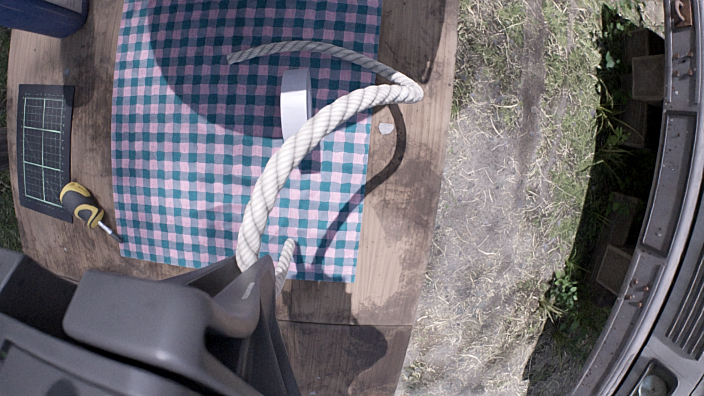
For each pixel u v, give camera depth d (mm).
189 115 281
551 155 1195
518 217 1257
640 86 881
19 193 279
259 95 281
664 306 731
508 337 1436
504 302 1370
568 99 1135
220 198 304
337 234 320
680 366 562
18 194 282
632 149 1214
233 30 263
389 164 306
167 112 278
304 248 322
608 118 1128
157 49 260
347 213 315
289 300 338
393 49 278
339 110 130
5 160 331
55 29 206
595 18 994
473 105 1127
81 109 267
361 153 301
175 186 297
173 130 283
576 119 1160
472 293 1338
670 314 671
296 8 262
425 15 270
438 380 1478
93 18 240
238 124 287
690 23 528
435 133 301
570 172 1221
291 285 333
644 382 702
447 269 1295
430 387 1489
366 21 269
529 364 1520
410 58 281
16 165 272
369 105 144
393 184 311
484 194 1220
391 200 315
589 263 1355
